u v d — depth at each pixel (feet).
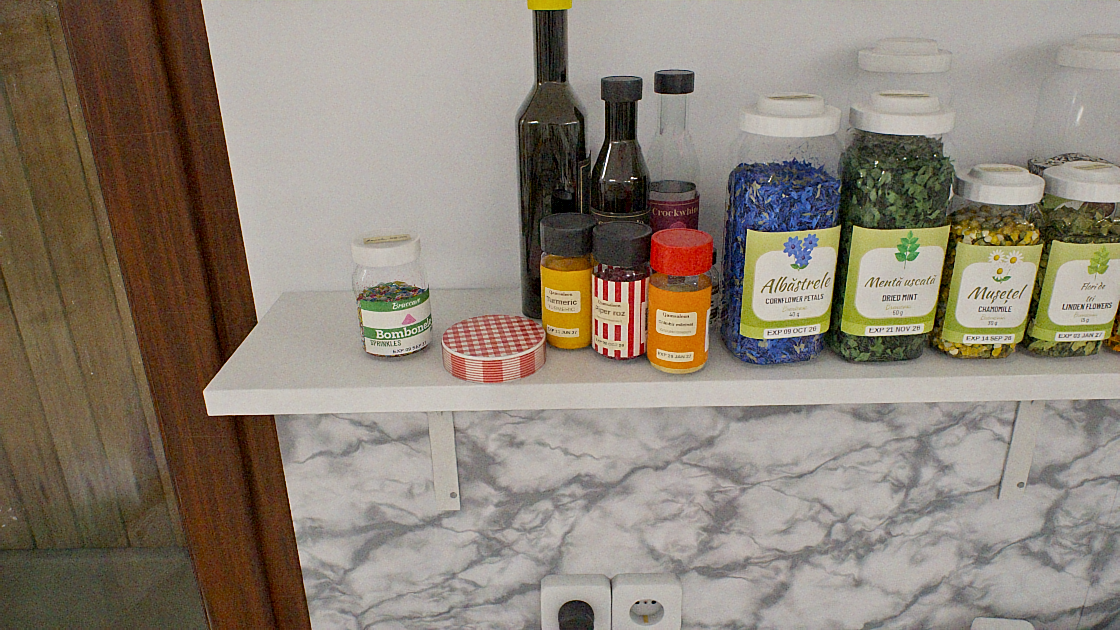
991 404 2.853
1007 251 1.992
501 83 2.430
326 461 2.927
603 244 2.036
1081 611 3.213
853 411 2.860
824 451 2.923
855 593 3.172
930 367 2.114
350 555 3.088
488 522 3.033
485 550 3.083
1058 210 2.114
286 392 2.072
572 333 2.196
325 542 3.064
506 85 2.433
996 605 3.199
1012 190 1.943
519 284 2.677
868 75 2.428
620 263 2.038
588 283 2.158
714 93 2.445
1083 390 2.083
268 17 2.356
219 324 2.711
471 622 3.217
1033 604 3.198
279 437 2.888
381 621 3.212
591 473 2.953
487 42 2.385
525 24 2.367
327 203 2.568
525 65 2.411
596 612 3.118
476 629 3.231
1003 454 2.932
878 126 1.916
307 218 2.587
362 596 3.164
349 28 2.368
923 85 2.440
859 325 2.070
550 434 2.889
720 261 2.650
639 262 2.046
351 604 3.179
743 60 2.409
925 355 2.176
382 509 3.008
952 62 2.415
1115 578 3.151
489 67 2.413
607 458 2.929
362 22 2.362
